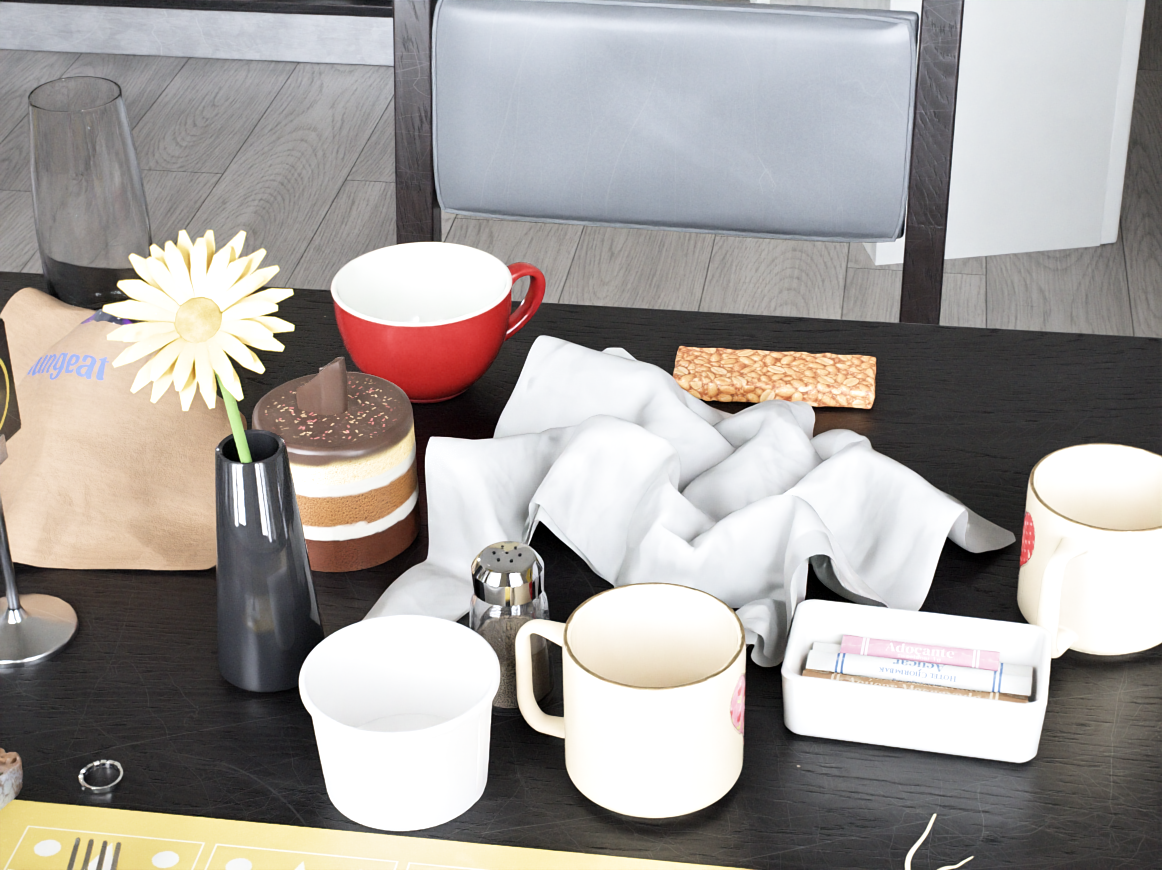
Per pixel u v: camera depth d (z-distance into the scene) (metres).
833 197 1.753
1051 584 1.068
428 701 1.068
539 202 1.799
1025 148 3.073
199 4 3.733
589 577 1.181
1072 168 3.101
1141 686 1.095
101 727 1.080
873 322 1.416
